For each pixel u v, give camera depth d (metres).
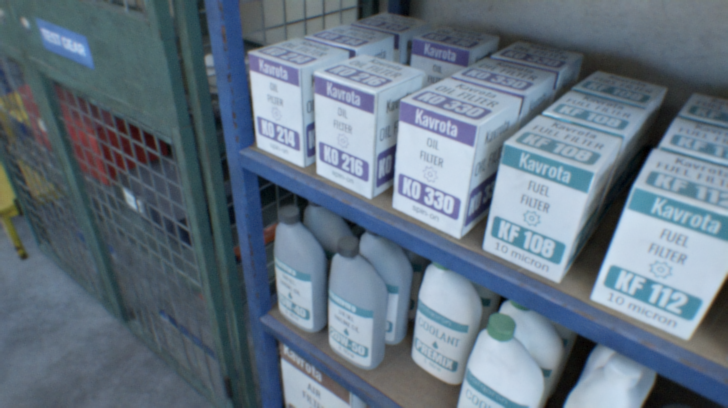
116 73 0.866
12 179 1.680
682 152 0.501
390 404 0.827
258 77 0.710
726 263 0.425
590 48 0.835
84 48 0.902
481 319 0.851
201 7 1.389
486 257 0.573
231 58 0.700
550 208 0.506
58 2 0.886
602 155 0.489
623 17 0.786
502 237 0.559
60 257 1.779
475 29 0.948
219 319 1.060
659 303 0.477
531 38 0.889
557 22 0.850
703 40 0.734
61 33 0.936
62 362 1.537
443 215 0.600
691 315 0.463
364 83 0.606
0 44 1.168
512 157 0.509
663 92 0.645
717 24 0.716
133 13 0.765
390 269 0.834
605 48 0.821
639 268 0.473
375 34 0.793
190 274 1.151
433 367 0.862
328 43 0.751
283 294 0.937
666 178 0.454
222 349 1.107
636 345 0.480
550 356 0.701
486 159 0.568
